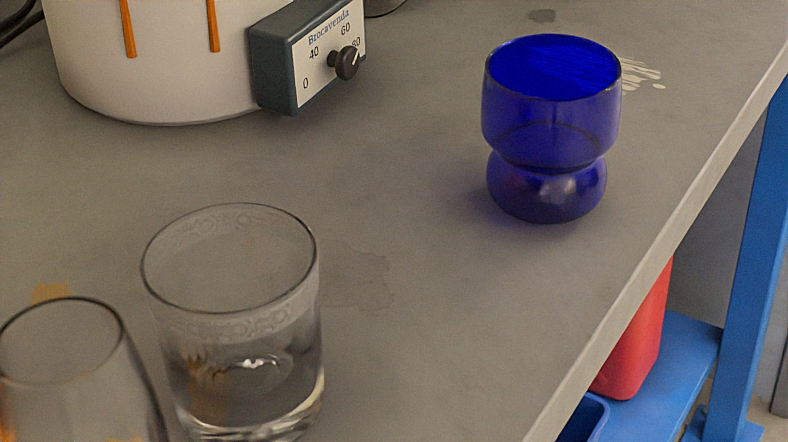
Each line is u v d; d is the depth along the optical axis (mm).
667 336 1643
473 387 610
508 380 613
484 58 893
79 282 689
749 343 1582
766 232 1468
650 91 847
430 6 967
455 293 671
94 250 714
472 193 750
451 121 821
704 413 1775
